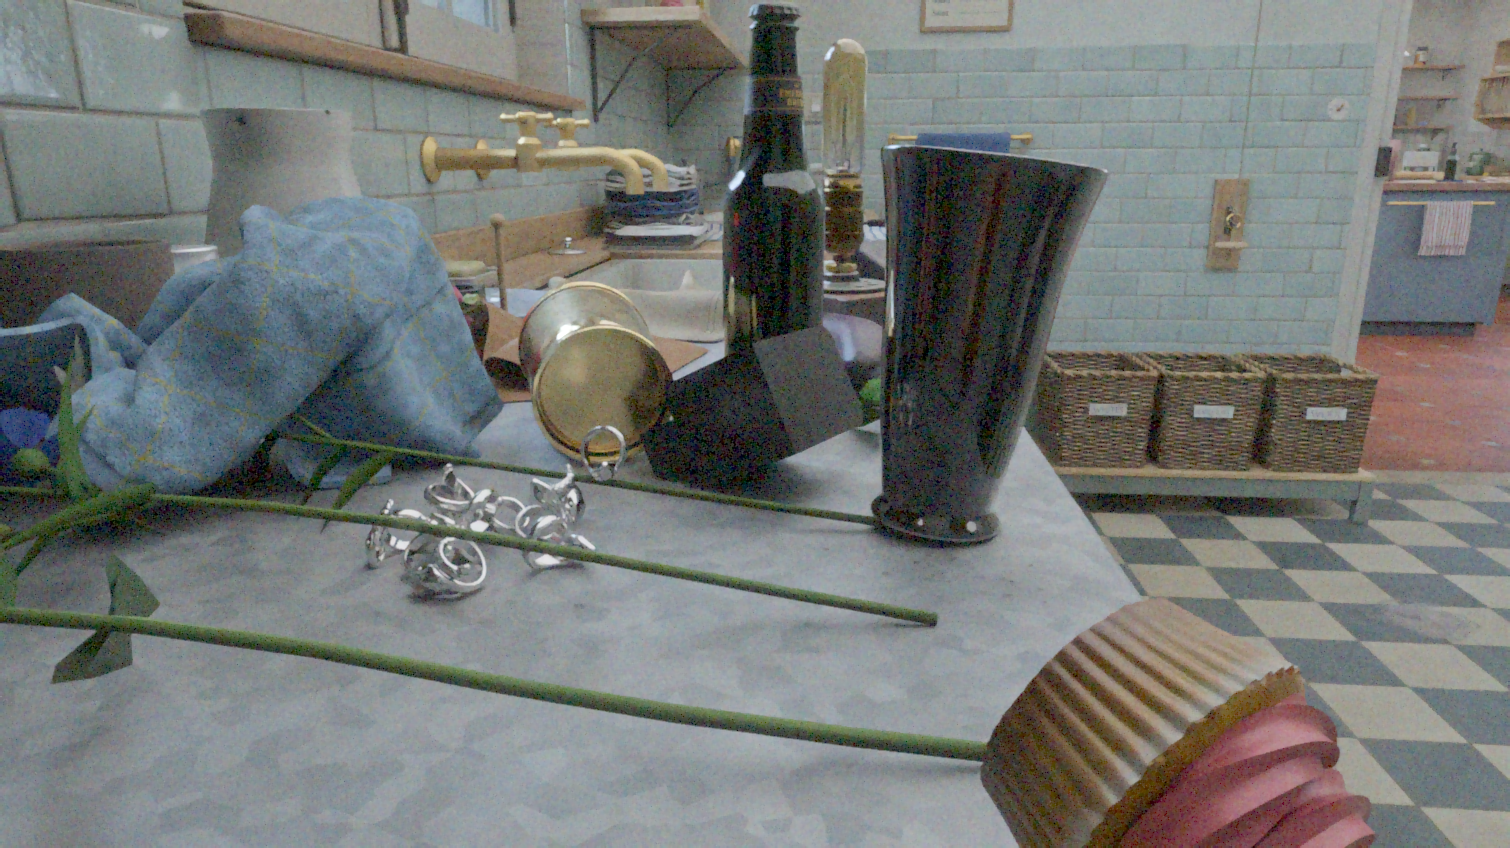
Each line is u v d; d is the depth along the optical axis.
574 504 0.410
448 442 0.488
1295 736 0.165
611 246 1.712
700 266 1.684
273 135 0.706
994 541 0.395
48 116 0.665
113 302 0.489
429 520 0.364
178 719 0.271
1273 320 3.144
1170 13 2.941
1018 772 0.183
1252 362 2.983
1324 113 2.970
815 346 0.461
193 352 0.407
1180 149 3.034
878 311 0.834
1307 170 3.016
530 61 1.944
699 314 0.870
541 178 1.769
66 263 0.475
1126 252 3.129
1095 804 0.167
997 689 0.284
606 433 0.504
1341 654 2.122
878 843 0.220
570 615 0.332
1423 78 9.234
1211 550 2.691
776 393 0.426
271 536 0.403
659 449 0.468
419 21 1.473
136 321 0.498
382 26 1.354
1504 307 7.081
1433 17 9.094
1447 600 2.380
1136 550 2.692
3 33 0.628
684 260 1.684
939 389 0.371
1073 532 0.404
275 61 0.931
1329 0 2.892
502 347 0.667
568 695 0.246
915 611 0.322
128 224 0.743
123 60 0.734
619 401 0.501
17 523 0.419
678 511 0.430
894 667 0.297
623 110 2.429
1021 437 0.543
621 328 0.479
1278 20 2.919
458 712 0.273
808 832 0.224
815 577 0.361
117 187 0.730
